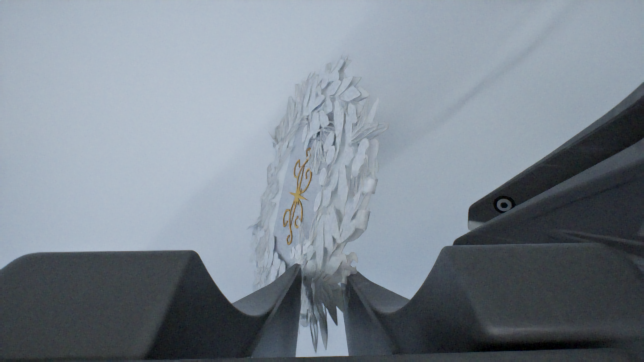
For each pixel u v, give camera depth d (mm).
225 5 238
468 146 262
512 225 105
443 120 259
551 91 267
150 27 234
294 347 118
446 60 257
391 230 258
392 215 258
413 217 259
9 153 227
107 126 233
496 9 260
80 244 234
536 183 127
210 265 245
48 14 226
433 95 257
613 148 111
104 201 235
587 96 271
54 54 228
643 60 275
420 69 255
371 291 92
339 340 257
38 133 229
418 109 256
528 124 266
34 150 229
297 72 246
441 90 258
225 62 240
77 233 234
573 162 119
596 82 271
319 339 255
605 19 270
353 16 248
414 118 256
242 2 239
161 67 235
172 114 237
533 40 264
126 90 234
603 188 83
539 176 126
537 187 128
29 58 226
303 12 244
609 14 270
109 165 234
